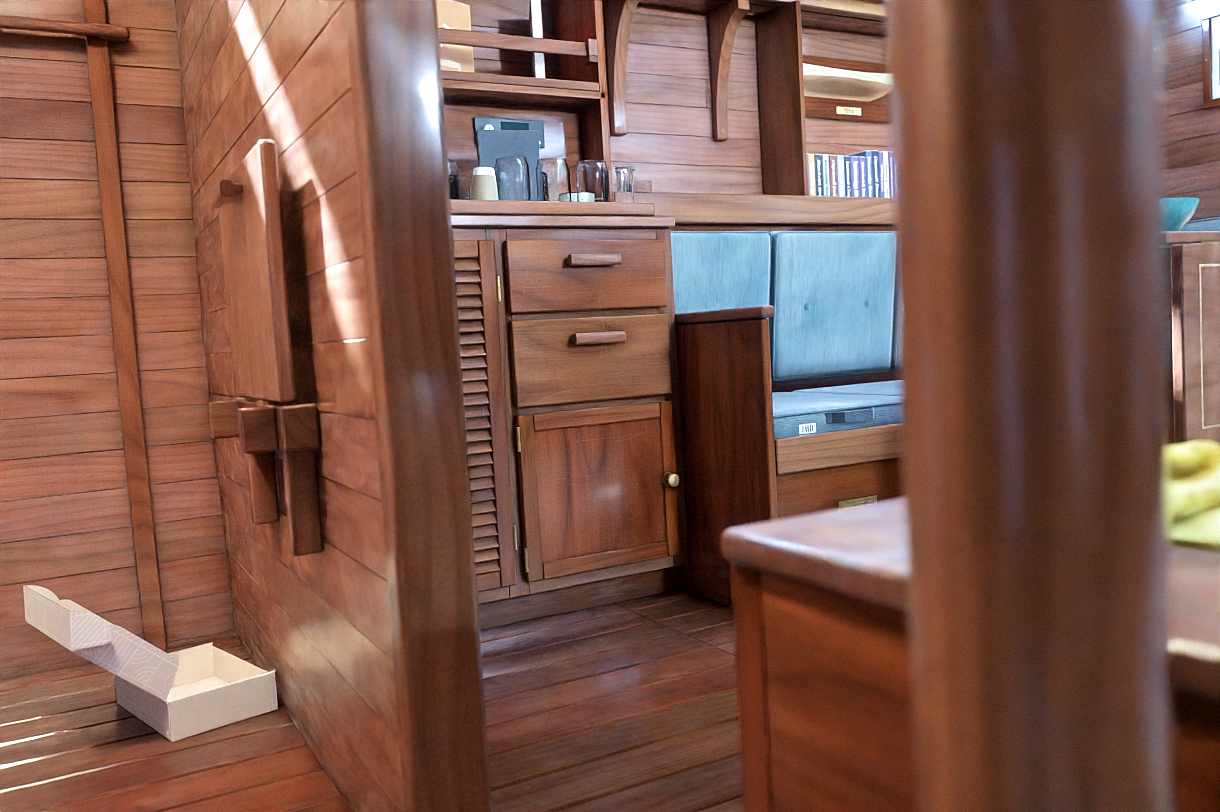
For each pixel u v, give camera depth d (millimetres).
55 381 2133
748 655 712
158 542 2186
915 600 383
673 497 2292
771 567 662
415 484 1006
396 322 991
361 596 1188
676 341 2308
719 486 2210
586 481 2186
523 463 2106
